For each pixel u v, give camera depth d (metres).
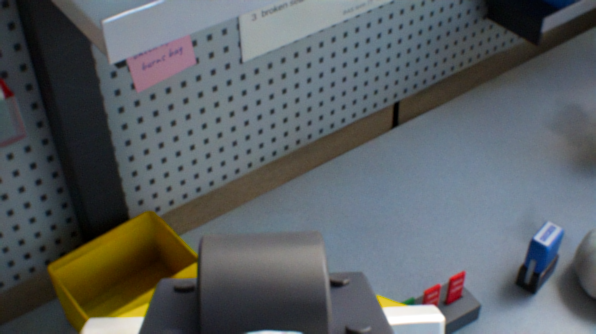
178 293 0.205
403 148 1.030
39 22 0.653
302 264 0.176
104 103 0.795
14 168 0.768
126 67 0.787
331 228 0.919
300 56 0.937
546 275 0.831
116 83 0.790
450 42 1.113
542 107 1.097
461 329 0.802
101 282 0.830
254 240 0.184
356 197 0.959
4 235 0.805
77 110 0.729
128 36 0.499
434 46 1.094
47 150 0.781
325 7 0.914
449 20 1.083
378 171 0.996
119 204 0.829
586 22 1.461
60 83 0.700
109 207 0.823
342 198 0.958
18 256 0.833
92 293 0.829
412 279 0.856
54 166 0.798
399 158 1.015
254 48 0.880
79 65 0.703
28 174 0.783
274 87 0.939
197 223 1.082
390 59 1.049
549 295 0.834
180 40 0.810
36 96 0.739
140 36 0.505
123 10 0.507
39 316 0.821
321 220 0.929
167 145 0.882
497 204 0.946
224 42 0.851
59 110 0.716
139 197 0.900
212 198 1.073
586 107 1.096
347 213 0.938
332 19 0.932
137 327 0.228
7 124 0.690
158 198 0.920
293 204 0.951
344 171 0.997
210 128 0.910
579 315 0.812
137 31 0.501
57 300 0.838
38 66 0.698
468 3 1.088
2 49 0.688
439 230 0.913
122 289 0.844
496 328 0.802
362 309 0.190
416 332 0.233
